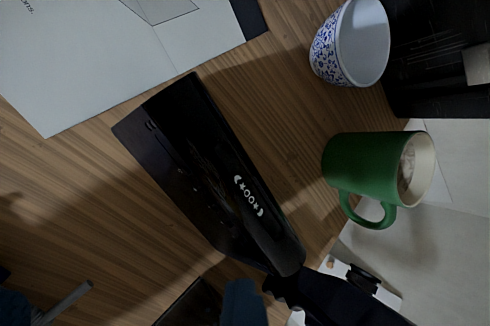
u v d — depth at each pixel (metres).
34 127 0.149
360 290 0.189
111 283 0.186
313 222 0.303
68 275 0.170
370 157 0.234
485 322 0.652
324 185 0.304
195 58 0.194
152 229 0.196
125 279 0.191
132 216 0.187
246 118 0.229
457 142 0.634
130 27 0.167
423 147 0.251
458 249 0.781
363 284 0.197
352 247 1.005
